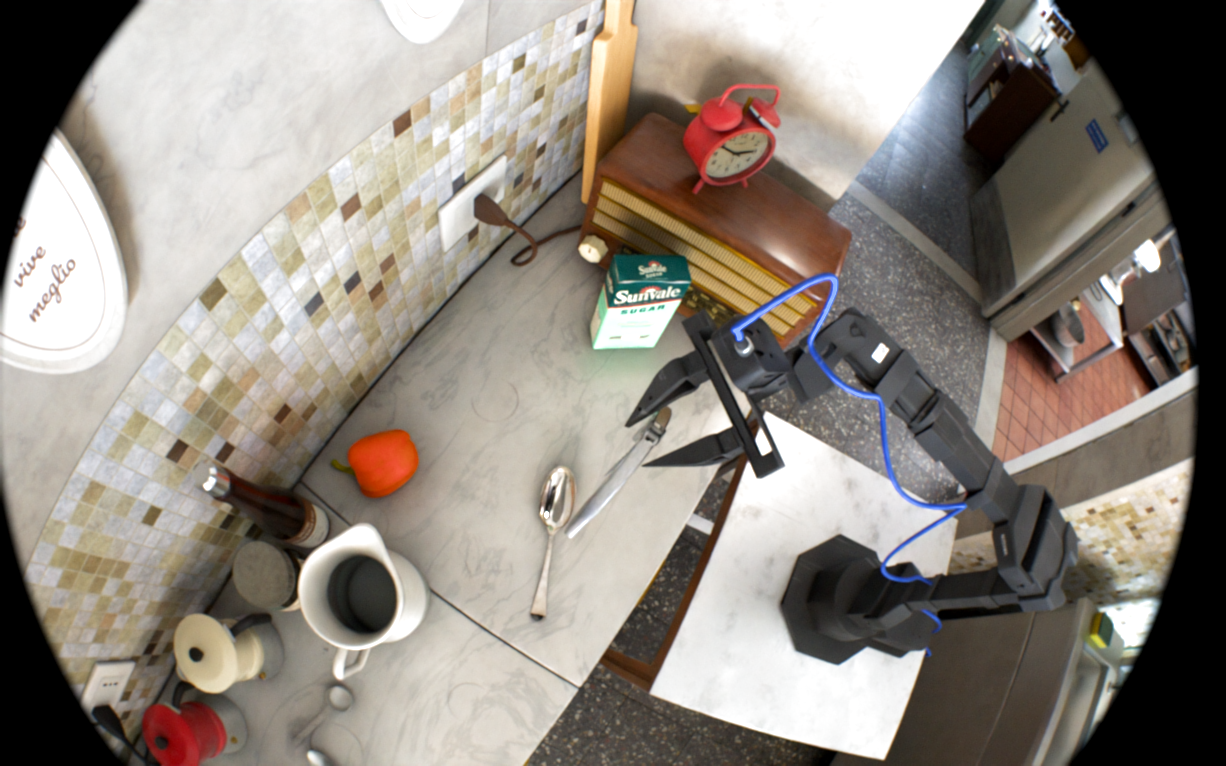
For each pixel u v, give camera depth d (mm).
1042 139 1873
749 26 558
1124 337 2722
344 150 373
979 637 1095
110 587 325
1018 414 2076
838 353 406
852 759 1214
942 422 393
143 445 323
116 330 232
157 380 311
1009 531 366
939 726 1000
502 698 578
